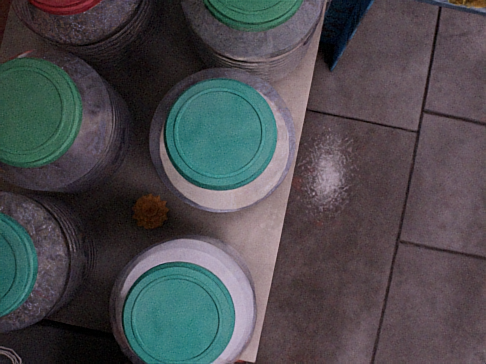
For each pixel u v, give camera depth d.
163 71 1.265
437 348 2.047
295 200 2.058
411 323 2.049
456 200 2.058
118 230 1.257
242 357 1.250
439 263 2.054
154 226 1.230
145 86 1.264
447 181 2.060
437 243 2.054
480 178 2.060
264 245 1.256
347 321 2.048
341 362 2.045
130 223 1.257
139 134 1.262
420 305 2.051
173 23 1.267
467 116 2.064
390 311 2.051
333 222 2.056
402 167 2.060
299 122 1.262
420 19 2.072
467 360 2.046
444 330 2.048
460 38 2.071
